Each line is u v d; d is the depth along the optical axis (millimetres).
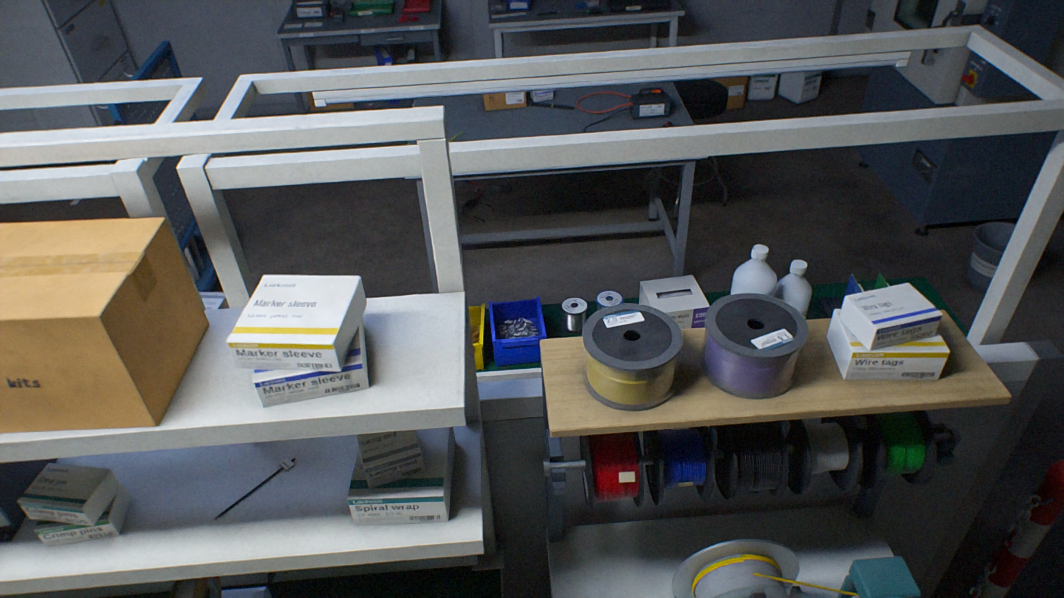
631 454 1229
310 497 1253
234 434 982
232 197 4629
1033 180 3779
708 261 3908
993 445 1591
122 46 5080
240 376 1050
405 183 4675
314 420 975
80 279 918
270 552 1176
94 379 927
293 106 5505
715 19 5308
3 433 986
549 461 1315
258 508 1241
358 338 1025
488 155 1177
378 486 1178
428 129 1005
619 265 3914
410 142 3389
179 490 1277
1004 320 1467
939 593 2453
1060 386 3130
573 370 1205
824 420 1343
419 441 1245
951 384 1148
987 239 3664
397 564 1588
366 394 1012
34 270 936
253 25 5136
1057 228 3999
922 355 1125
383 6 4893
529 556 1745
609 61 1460
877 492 1553
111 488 1208
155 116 3305
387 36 4655
